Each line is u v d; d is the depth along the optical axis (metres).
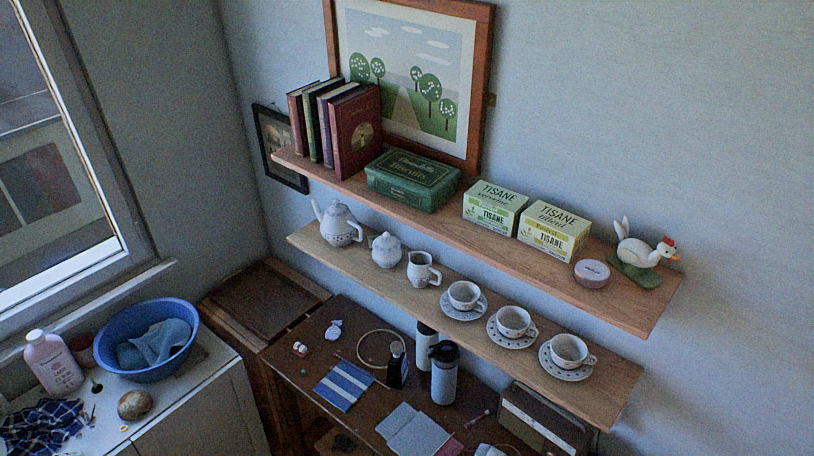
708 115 0.945
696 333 1.175
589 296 1.073
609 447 1.548
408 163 1.373
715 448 1.296
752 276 1.033
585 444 1.442
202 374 1.789
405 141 1.447
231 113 1.956
